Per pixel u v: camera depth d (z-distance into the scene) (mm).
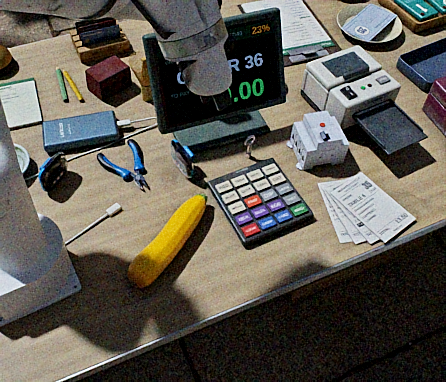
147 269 812
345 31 1257
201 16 571
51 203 936
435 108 1066
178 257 873
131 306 817
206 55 589
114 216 921
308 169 999
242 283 846
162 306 818
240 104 995
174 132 1036
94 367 758
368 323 1594
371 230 908
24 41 2413
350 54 1084
